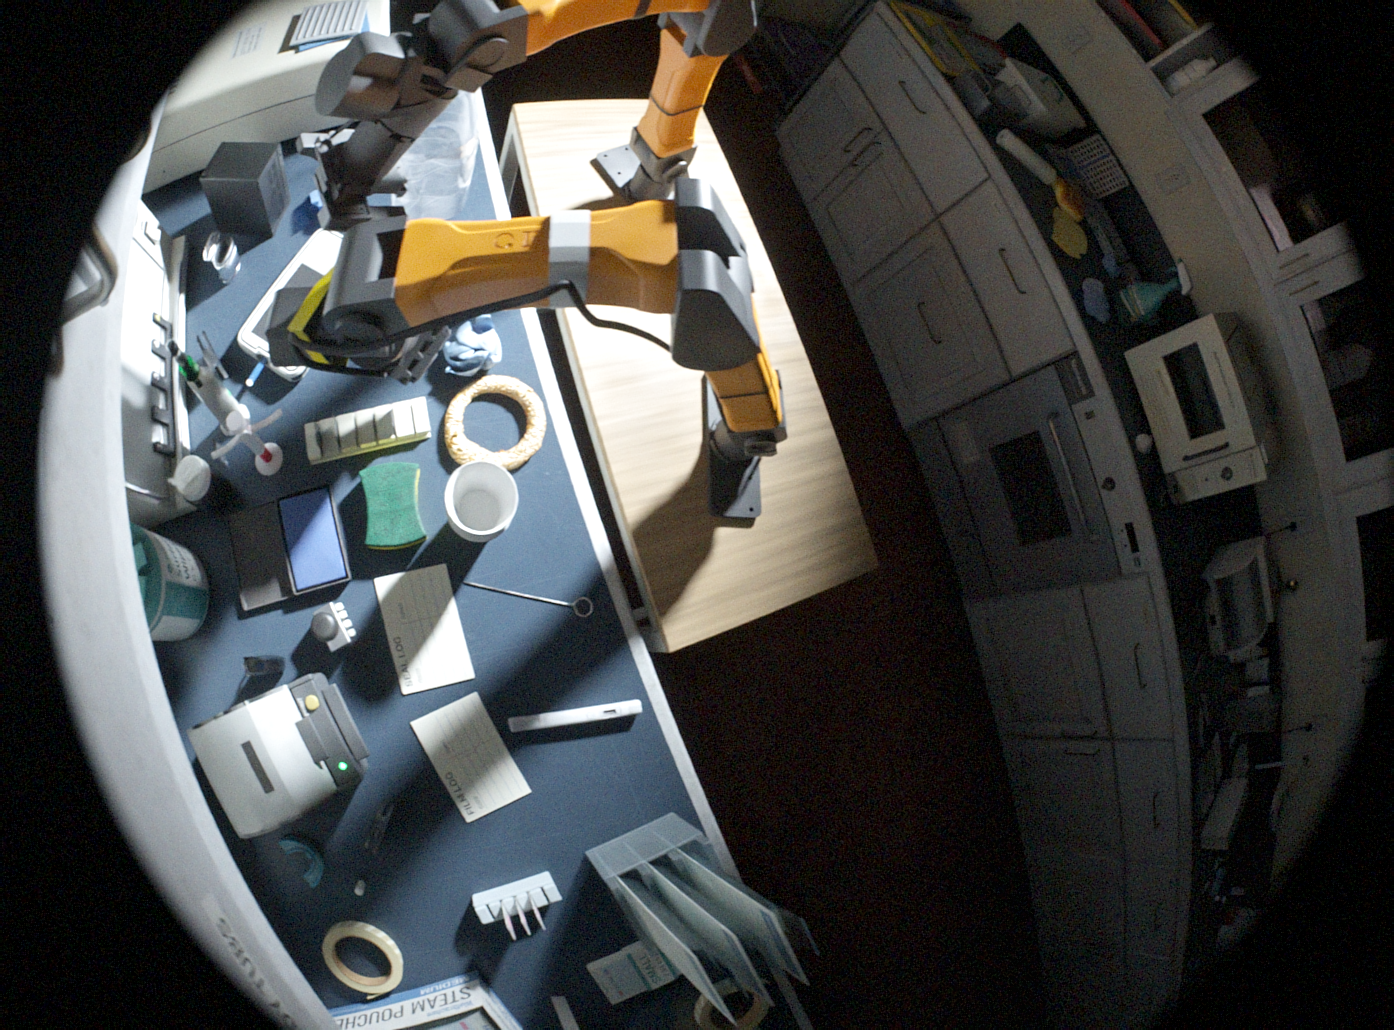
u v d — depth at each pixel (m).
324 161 0.385
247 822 0.375
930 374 1.805
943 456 1.855
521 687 0.639
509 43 0.358
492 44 0.341
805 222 2.133
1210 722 1.280
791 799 1.646
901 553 1.980
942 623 1.998
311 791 0.427
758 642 1.709
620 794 0.655
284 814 0.394
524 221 0.351
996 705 2.005
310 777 0.434
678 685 1.590
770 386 0.579
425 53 0.342
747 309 0.428
